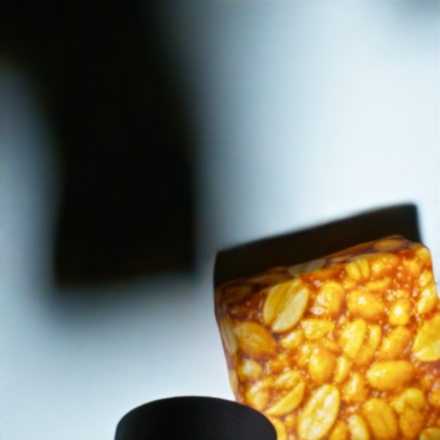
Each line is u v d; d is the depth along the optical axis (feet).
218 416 0.213
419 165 0.795
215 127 0.760
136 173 0.751
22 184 0.735
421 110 0.791
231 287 0.745
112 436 0.767
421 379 0.761
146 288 0.761
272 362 0.737
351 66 0.776
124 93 0.744
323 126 0.777
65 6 0.729
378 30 0.778
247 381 0.737
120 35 0.739
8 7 0.721
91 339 0.756
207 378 0.777
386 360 0.755
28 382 0.750
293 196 0.777
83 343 0.755
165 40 0.746
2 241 0.736
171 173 0.756
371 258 0.747
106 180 0.747
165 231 0.760
